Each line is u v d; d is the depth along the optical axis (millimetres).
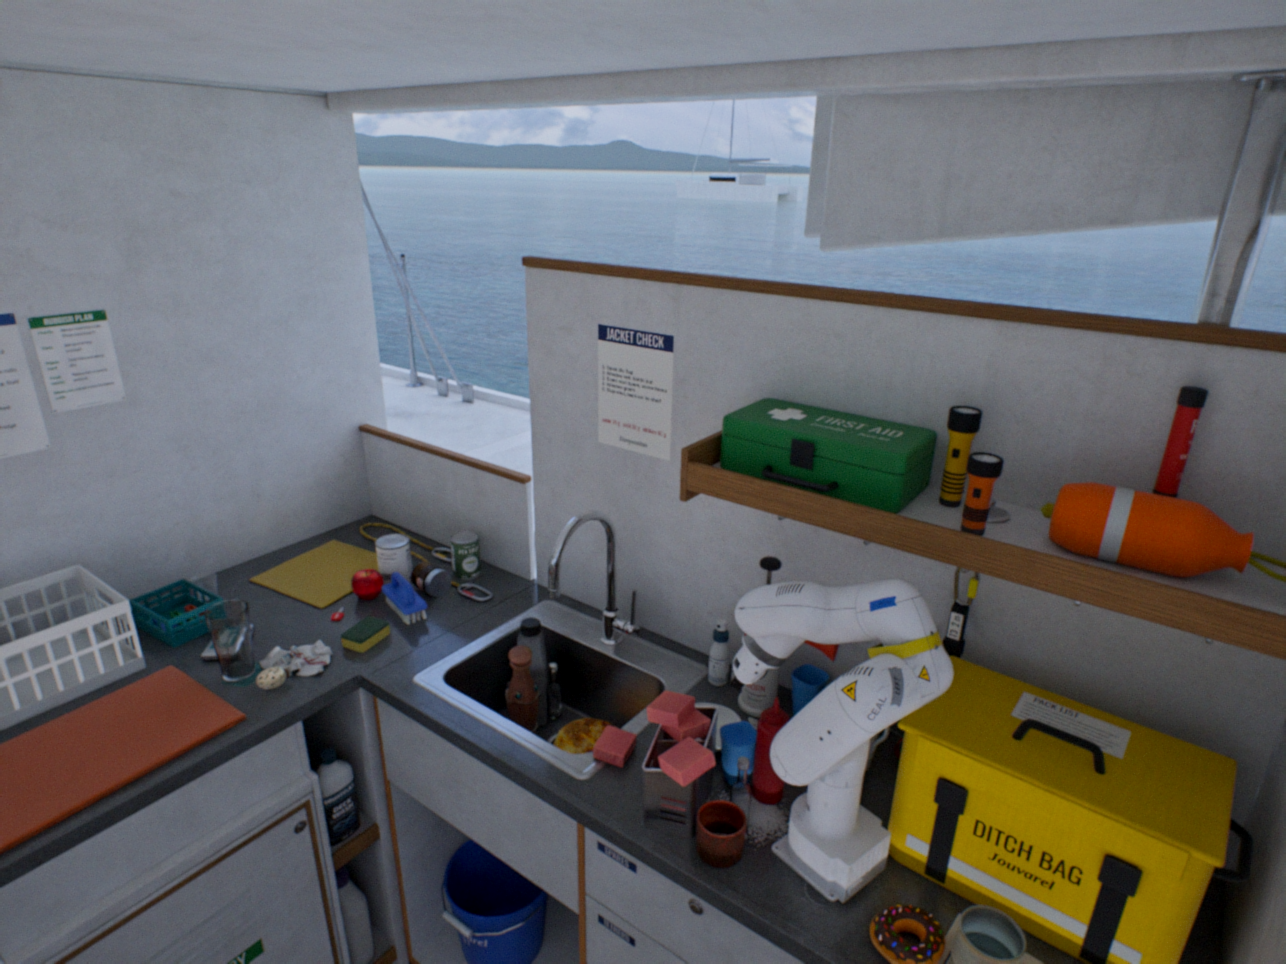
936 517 1230
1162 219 1210
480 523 2156
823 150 1664
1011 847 1122
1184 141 1166
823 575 1544
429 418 3301
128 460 1879
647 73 1477
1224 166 1147
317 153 2074
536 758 1468
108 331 1780
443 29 1073
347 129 2125
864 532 1195
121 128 1711
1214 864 952
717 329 1527
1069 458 1216
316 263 2144
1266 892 978
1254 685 1155
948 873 1202
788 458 1314
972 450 1301
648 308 1610
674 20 979
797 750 1061
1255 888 1040
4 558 1724
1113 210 1243
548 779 1398
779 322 1444
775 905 1182
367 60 1403
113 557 1903
